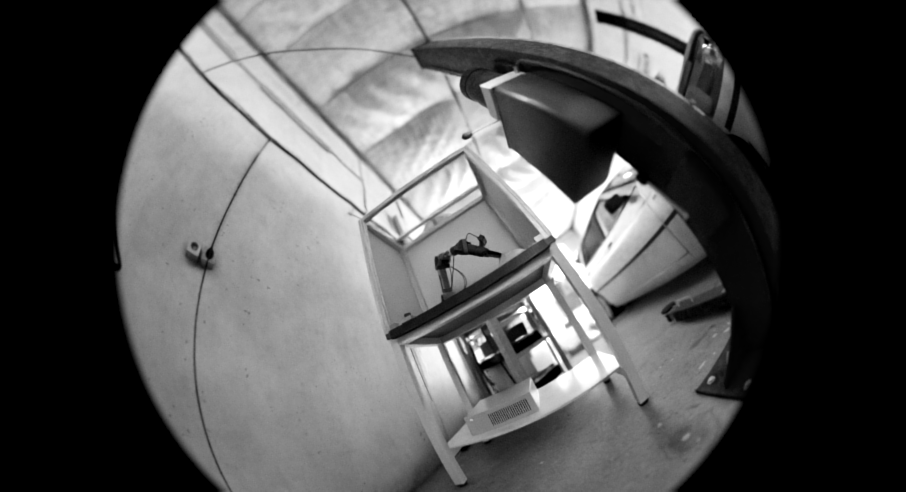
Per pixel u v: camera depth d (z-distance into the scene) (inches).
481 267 61.10
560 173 21.08
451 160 52.41
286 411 16.59
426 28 74.89
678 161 9.82
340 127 104.80
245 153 31.19
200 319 11.69
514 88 19.33
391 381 41.87
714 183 6.12
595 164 17.20
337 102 91.53
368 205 96.71
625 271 62.83
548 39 92.36
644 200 39.17
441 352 52.61
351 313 45.35
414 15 65.03
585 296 27.12
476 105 129.43
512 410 27.56
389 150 132.07
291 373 22.05
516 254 34.25
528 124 20.42
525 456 22.75
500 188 41.71
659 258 40.52
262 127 40.03
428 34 78.75
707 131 5.22
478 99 27.83
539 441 26.05
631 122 13.27
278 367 20.58
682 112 7.04
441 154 151.95
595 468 9.84
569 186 20.88
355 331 42.76
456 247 44.01
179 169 11.17
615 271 70.78
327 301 40.18
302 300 33.57
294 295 32.27
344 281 50.00
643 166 15.22
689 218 11.11
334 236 56.59
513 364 47.82
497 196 56.11
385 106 104.59
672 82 49.28
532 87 18.28
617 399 22.62
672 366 16.12
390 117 111.50
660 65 48.44
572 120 14.13
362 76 86.49
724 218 5.40
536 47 19.75
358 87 89.51
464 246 43.17
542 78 18.56
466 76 27.27
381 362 43.62
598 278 90.97
